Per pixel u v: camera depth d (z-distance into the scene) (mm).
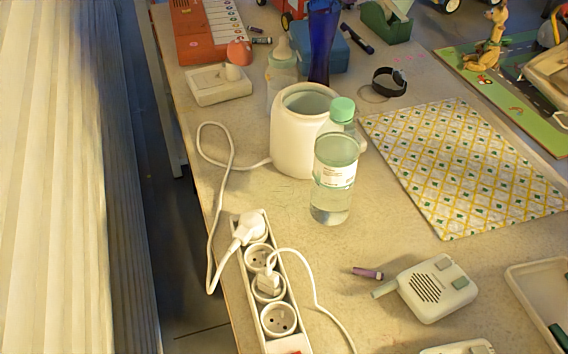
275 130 725
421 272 595
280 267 599
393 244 668
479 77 2266
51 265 465
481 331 572
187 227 1621
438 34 2595
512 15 2754
